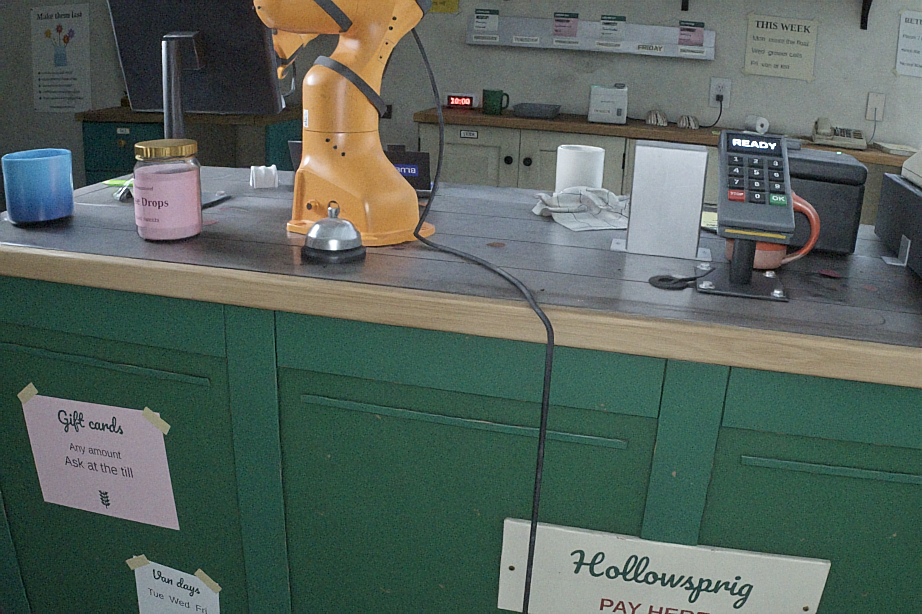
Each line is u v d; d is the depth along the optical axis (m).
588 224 1.248
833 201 1.126
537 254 1.086
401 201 1.132
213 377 1.040
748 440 0.882
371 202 1.104
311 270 0.980
